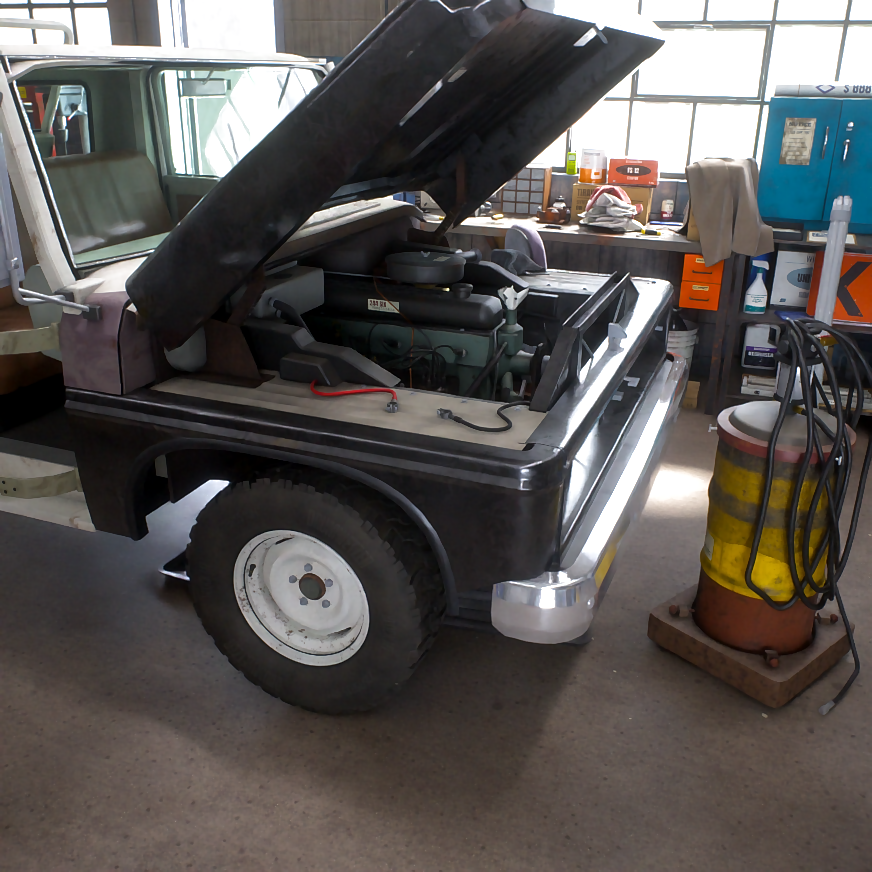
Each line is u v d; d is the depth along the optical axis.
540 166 5.123
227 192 1.922
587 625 2.056
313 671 2.440
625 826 2.141
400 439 1.990
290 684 2.460
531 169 5.102
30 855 2.037
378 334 2.889
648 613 2.982
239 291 2.511
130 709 2.501
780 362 2.447
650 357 3.487
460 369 2.816
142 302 2.103
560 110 3.496
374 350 2.895
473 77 2.749
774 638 2.570
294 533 2.299
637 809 2.190
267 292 2.522
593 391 2.304
